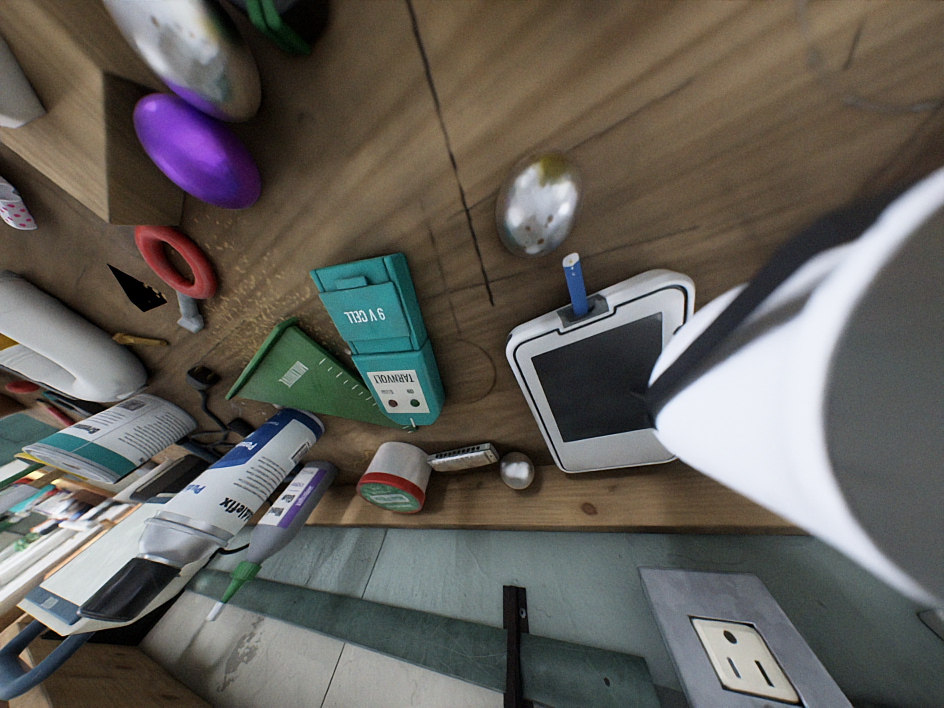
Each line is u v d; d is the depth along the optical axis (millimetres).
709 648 126
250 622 304
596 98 94
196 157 99
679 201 109
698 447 59
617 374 148
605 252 127
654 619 162
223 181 108
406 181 121
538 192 85
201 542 178
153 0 72
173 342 237
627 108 94
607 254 128
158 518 172
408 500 266
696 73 86
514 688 153
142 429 294
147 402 308
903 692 112
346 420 281
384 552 298
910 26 74
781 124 91
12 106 91
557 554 216
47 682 213
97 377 234
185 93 89
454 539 271
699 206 109
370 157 117
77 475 295
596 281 137
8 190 152
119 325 234
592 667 154
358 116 108
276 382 233
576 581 196
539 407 178
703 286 130
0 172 152
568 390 163
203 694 258
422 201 126
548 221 91
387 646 214
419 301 164
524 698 158
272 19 83
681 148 99
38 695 199
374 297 136
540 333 138
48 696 195
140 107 91
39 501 1254
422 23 89
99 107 95
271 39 90
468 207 124
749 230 112
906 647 120
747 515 169
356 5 89
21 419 1839
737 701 111
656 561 184
